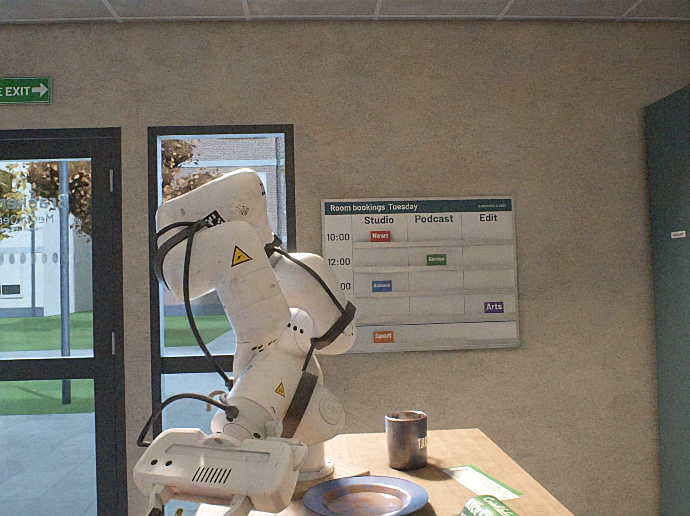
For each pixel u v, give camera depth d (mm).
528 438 2908
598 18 2979
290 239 2881
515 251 2930
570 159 2975
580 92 2992
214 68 2890
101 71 2858
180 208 932
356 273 2881
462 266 2882
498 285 2918
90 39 2861
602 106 2996
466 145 2947
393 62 2942
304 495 985
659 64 3023
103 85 2856
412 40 2952
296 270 1018
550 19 2983
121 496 2788
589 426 2928
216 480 682
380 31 2944
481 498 822
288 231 2882
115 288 2824
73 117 2842
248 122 2889
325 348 1075
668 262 2812
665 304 2844
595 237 2967
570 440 2920
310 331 1077
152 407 2813
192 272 845
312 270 1013
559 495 2906
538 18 2969
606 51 3009
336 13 2859
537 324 2933
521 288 2935
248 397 767
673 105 2733
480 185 2943
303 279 1013
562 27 3000
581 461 2919
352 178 2908
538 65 2985
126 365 2811
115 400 2813
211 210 928
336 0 2724
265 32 2911
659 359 2905
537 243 2949
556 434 2917
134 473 724
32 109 2832
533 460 2906
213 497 700
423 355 2894
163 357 2835
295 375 826
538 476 2904
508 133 2962
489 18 2958
